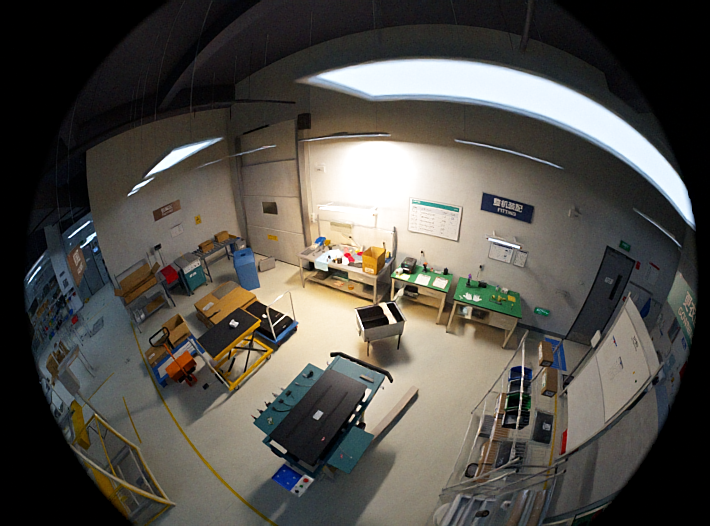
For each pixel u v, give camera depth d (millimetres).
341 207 4098
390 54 194
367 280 3982
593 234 2163
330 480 1750
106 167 1996
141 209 3447
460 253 3723
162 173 3680
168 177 3895
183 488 1100
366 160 3726
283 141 4302
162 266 4454
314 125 3789
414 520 1241
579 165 1862
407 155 3345
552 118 276
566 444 1307
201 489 1223
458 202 3327
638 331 813
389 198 3896
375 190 3946
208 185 5153
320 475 1405
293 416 1681
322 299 4625
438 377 2991
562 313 3035
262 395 2717
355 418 1784
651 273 1315
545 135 1998
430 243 3928
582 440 1035
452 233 3626
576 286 2691
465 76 240
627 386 706
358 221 4443
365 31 2222
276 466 1837
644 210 1146
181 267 4283
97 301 4020
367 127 3382
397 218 4013
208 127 4330
